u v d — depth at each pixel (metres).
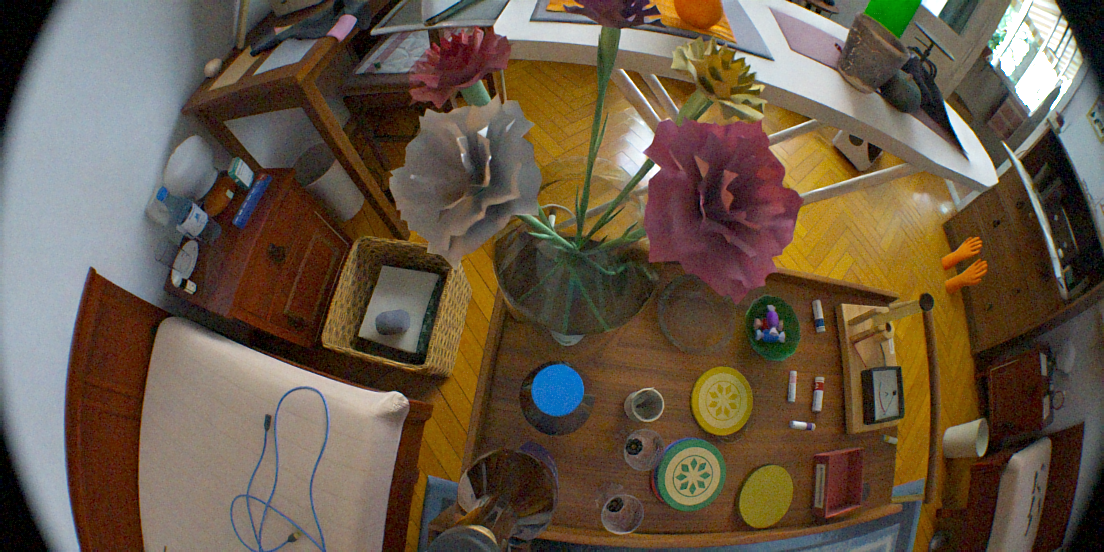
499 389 0.416
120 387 0.372
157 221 0.516
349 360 1.007
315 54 0.504
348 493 0.432
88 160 0.239
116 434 0.323
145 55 0.309
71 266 0.232
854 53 0.266
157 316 0.529
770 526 0.340
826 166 1.356
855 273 1.139
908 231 1.237
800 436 0.385
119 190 0.371
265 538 0.373
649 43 0.297
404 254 0.966
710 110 1.450
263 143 0.898
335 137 0.681
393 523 0.586
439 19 0.329
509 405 0.408
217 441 0.431
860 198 1.294
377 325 0.835
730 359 0.429
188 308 0.679
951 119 0.332
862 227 1.229
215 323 0.798
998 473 0.426
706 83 0.151
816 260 1.158
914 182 1.383
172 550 0.294
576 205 0.271
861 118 0.278
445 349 0.899
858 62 0.268
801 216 1.234
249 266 0.600
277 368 0.535
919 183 1.386
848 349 0.406
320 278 0.891
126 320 0.416
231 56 0.574
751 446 0.384
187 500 0.365
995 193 0.807
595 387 0.418
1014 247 0.690
